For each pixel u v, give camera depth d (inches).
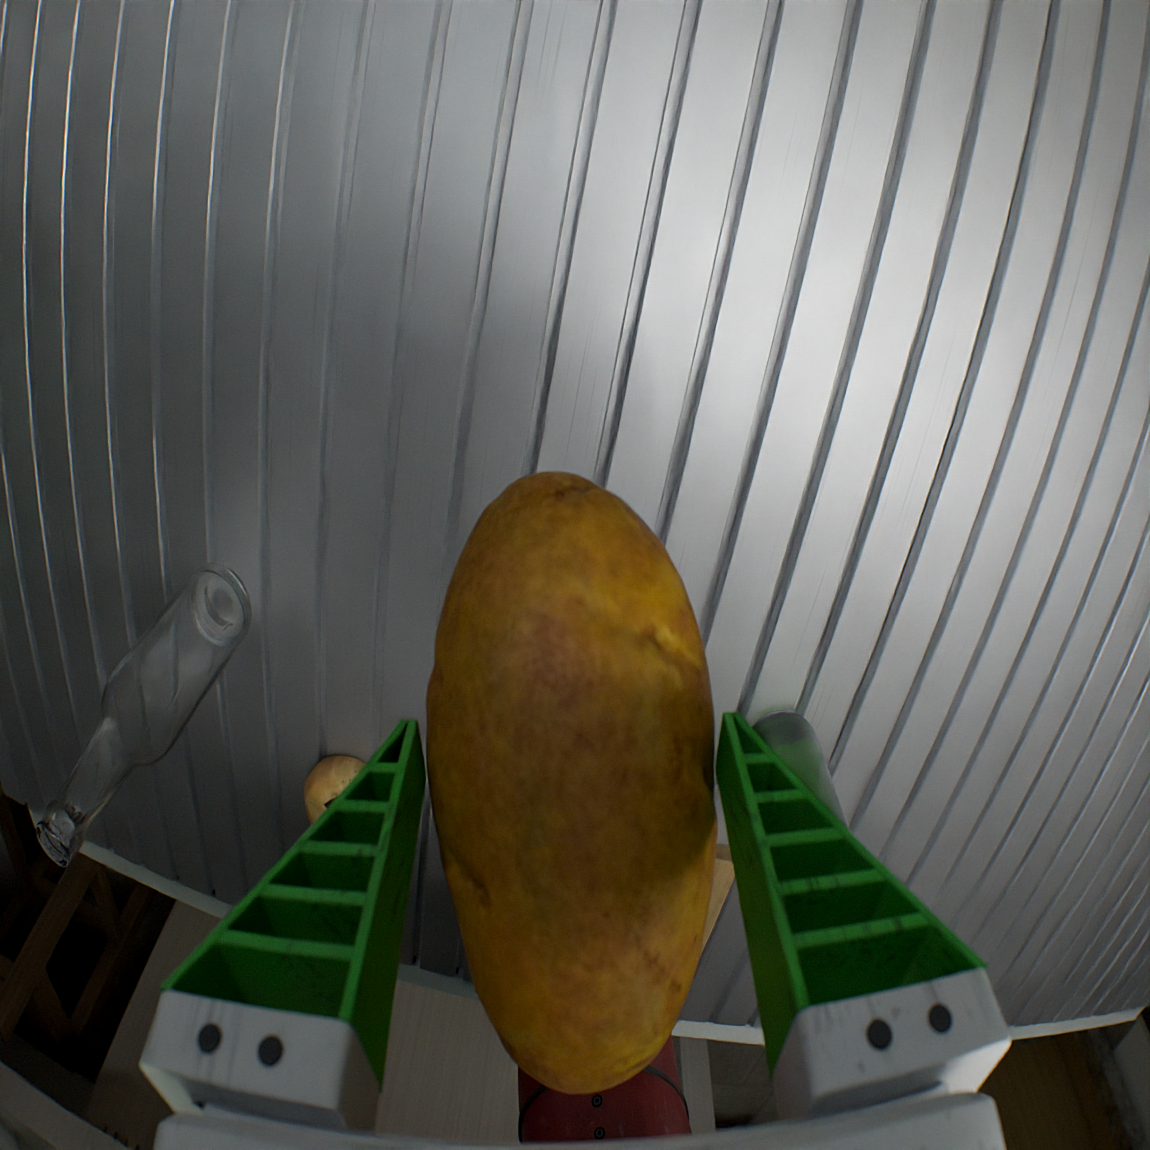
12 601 19.06
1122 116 12.06
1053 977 26.58
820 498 17.07
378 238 14.70
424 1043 62.59
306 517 17.63
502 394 16.23
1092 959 26.30
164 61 12.56
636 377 15.99
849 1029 3.38
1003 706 19.68
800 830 5.01
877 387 15.80
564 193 14.29
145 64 12.51
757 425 16.83
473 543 5.80
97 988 55.95
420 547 17.93
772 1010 4.02
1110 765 20.86
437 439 16.71
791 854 4.58
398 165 14.01
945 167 13.45
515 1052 5.38
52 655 19.94
